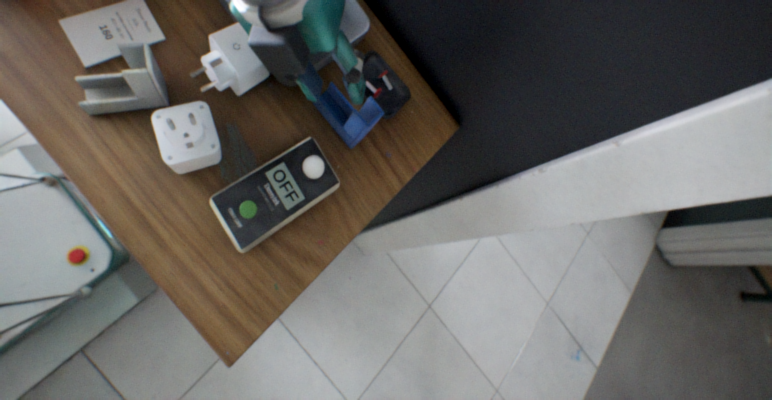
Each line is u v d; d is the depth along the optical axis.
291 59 0.252
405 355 1.334
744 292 2.147
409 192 0.806
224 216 0.372
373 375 1.277
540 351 1.547
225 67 0.384
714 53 0.277
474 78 0.471
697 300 1.982
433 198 0.743
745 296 2.103
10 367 0.840
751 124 0.273
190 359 1.095
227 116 0.417
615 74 0.339
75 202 0.908
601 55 0.338
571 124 0.406
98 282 0.919
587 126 0.393
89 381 1.001
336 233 0.433
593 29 0.330
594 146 0.393
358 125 0.406
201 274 0.373
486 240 1.571
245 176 0.392
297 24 0.249
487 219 0.611
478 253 1.542
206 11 0.436
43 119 0.354
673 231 1.906
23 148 0.944
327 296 1.281
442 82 0.519
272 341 1.187
